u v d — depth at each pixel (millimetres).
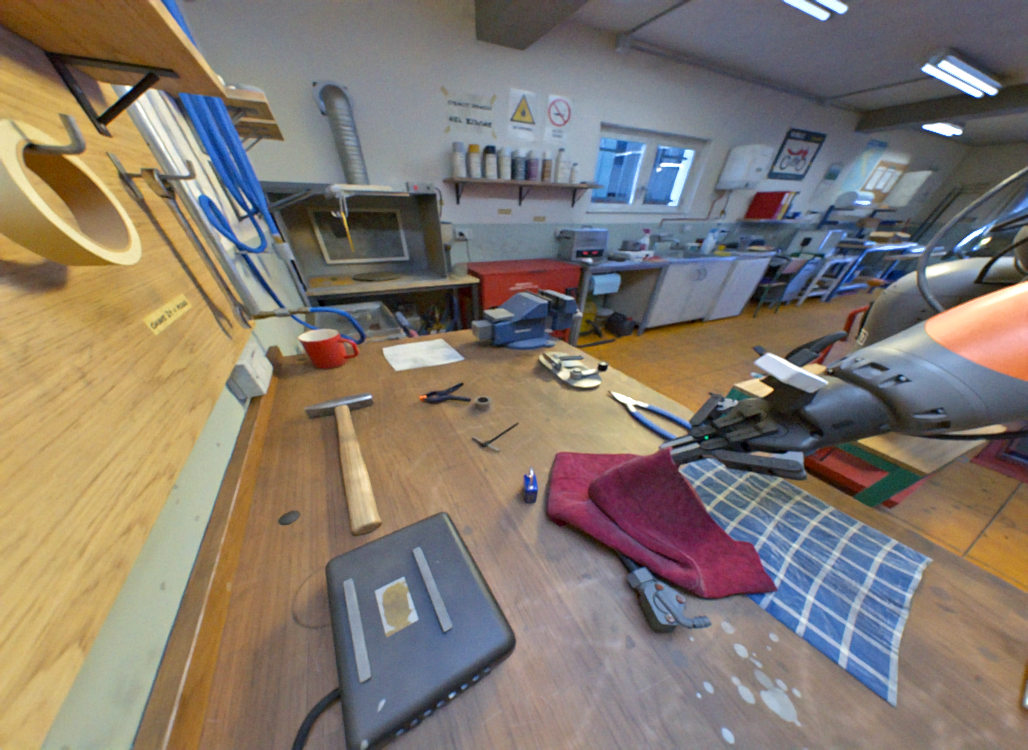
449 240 2201
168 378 300
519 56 1748
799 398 262
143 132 456
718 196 3030
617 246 2877
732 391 867
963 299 544
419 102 1687
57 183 217
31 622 145
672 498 346
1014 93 2515
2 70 237
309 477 426
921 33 1821
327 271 1854
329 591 265
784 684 245
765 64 2227
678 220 3000
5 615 137
